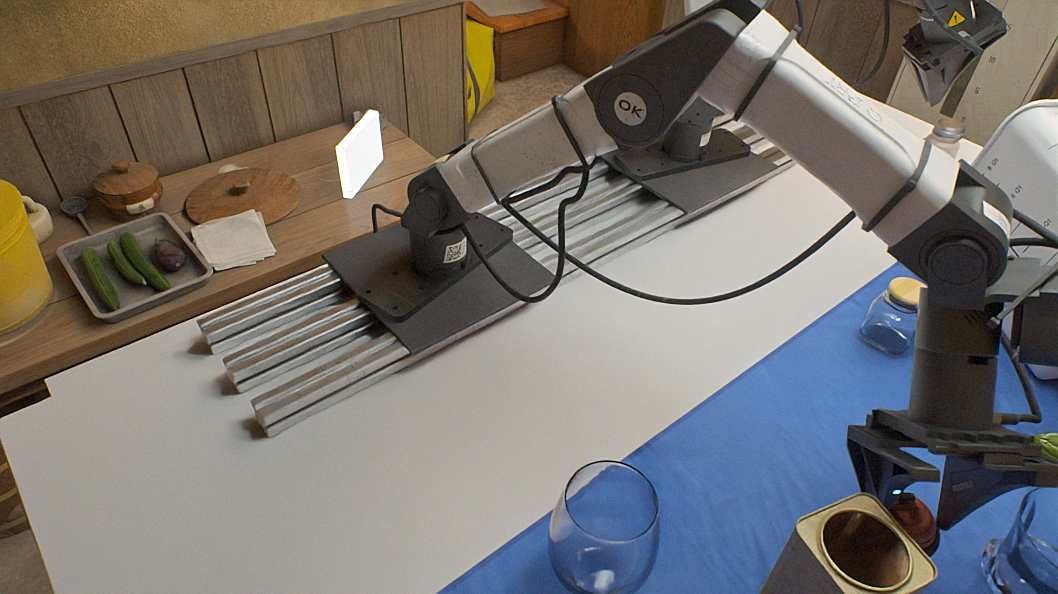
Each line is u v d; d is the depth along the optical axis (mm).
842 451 713
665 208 967
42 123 1446
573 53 3304
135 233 1486
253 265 1442
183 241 1446
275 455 675
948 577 619
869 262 944
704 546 628
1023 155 776
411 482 661
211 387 731
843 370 795
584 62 3271
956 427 533
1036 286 495
